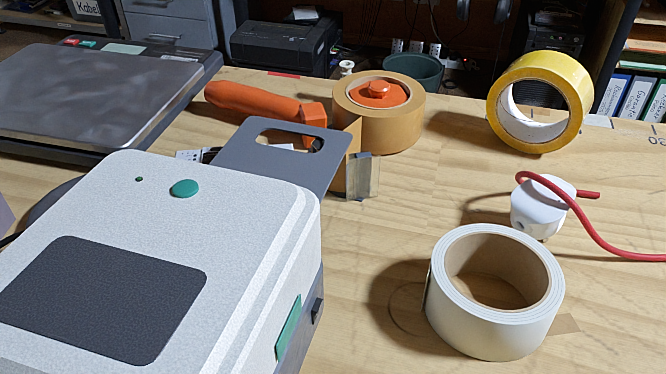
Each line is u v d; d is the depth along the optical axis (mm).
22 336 241
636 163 562
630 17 1571
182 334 242
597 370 372
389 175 547
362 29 2710
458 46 2608
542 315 350
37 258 278
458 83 2421
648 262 451
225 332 244
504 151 579
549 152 561
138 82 620
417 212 502
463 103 660
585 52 2475
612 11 1814
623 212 501
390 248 465
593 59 1955
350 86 590
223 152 482
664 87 1755
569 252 461
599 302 418
